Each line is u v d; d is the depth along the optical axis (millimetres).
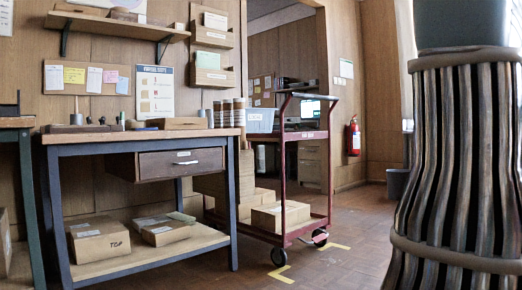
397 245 529
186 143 1436
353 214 2655
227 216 1630
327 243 2010
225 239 1595
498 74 410
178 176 1439
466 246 438
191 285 1466
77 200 1632
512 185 401
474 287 408
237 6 2484
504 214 393
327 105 3430
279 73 5177
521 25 459
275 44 5223
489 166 424
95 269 1142
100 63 1713
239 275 1587
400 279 533
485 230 402
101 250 1238
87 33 1660
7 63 1359
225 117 1748
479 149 436
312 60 4664
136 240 1515
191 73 2152
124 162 1365
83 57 1652
